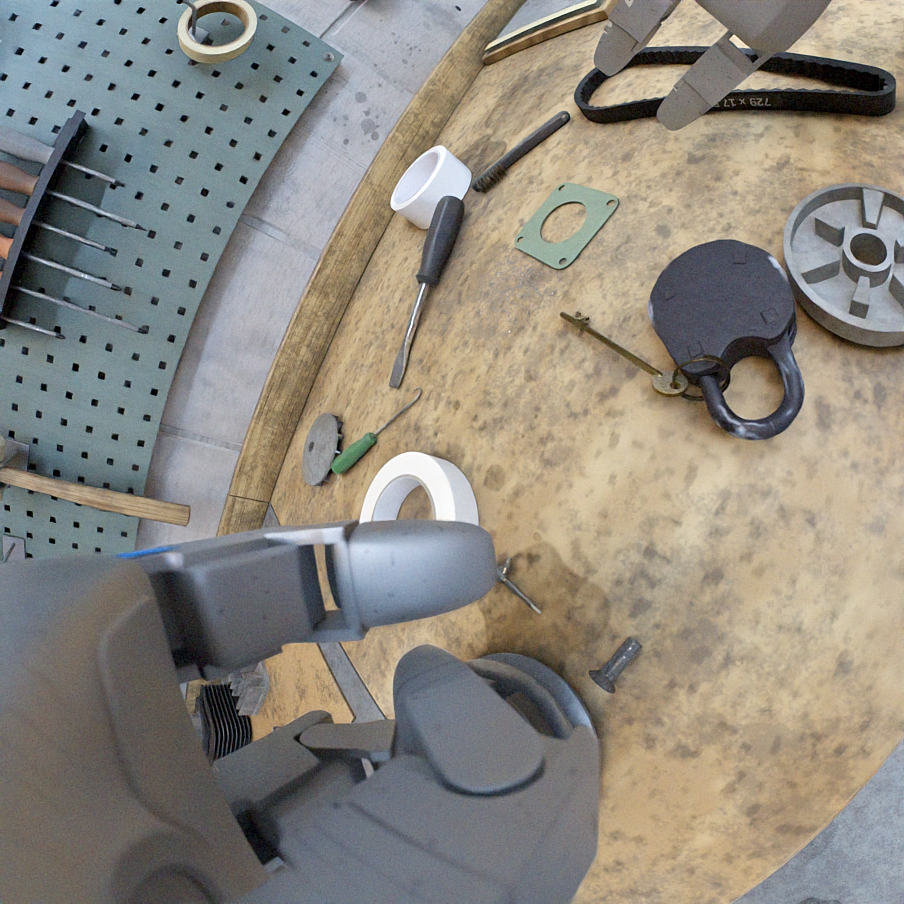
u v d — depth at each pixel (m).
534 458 0.250
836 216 0.123
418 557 0.077
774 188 0.159
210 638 0.055
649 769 0.141
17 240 0.215
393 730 0.081
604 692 0.173
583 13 0.312
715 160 0.191
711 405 0.160
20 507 0.325
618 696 0.167
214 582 0.057
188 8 0.207
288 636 0.067
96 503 0.366
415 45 0.436
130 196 0.312
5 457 0.297
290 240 0.480
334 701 0.330
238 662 0.057
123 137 0.273
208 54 0.254
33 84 0.162
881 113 0.095
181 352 0.441
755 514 0.148
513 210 0.330
